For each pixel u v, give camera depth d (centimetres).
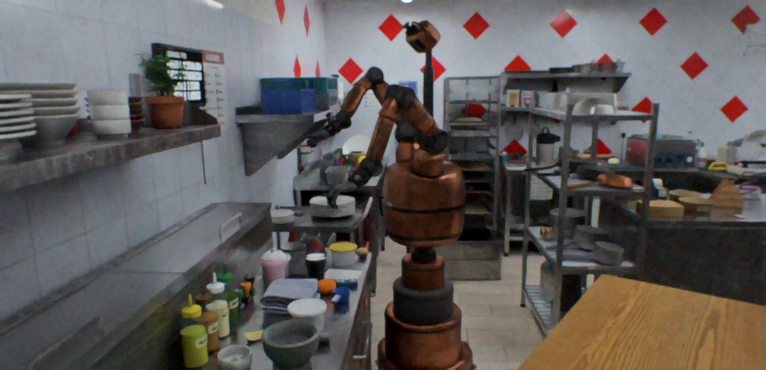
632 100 516.4
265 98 271.4
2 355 98.6
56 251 135.2
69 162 95.7
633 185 277.2
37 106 103.2
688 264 282.6
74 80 141.9
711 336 128.8
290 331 140.7
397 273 447.8
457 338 251.8
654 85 511.7
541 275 351.1
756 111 508.7
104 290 129.9
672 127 518.4
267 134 277.3
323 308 154.9
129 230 169.4
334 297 171.9
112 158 109.2
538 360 118.6
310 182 402.1
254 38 297.8
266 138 277.8
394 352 251.7
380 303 386.2
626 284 162.7
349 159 500.9
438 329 242.5
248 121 265.8
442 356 246.3
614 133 524.3
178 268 145.2
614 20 502.6
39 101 102.6
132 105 135.6
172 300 136.3
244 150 280.2
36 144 107.0
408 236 235.3
